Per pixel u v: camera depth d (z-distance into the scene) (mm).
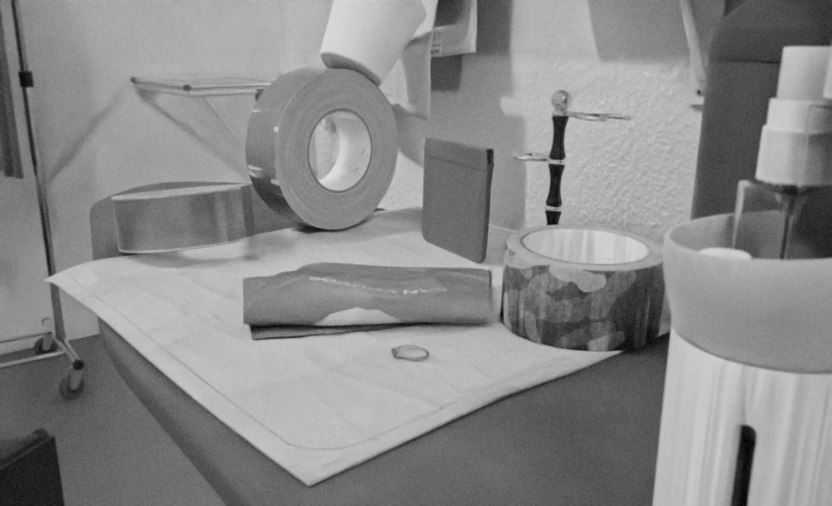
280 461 330
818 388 171
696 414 186
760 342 170
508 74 770
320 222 703
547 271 441
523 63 751
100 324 515
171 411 389
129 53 2685
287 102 653
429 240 683
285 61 1005
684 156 618
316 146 1128
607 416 375
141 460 1987
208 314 508
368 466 330
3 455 1460
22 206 2592
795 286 162
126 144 2747
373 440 347
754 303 167
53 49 2540
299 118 663
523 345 456
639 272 436
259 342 461
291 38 984
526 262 451
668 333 481
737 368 176
